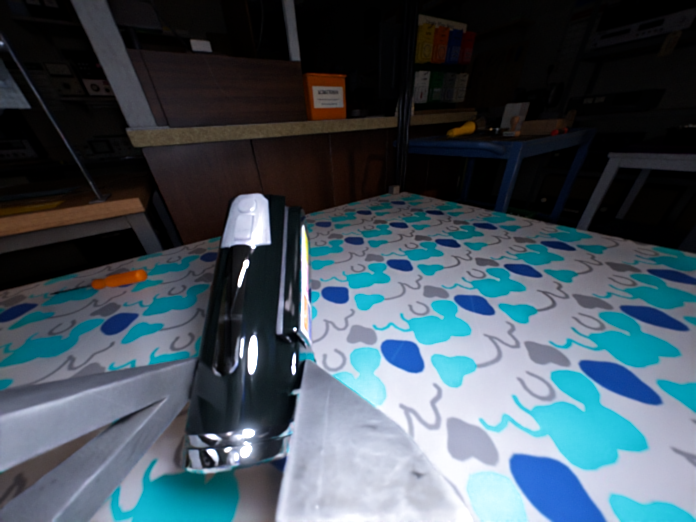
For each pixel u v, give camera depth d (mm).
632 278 356
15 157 1700
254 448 67
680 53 1644
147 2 667
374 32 3392
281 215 107
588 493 161
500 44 2408
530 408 208
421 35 1008
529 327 286
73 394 51
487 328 288
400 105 735
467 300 334
